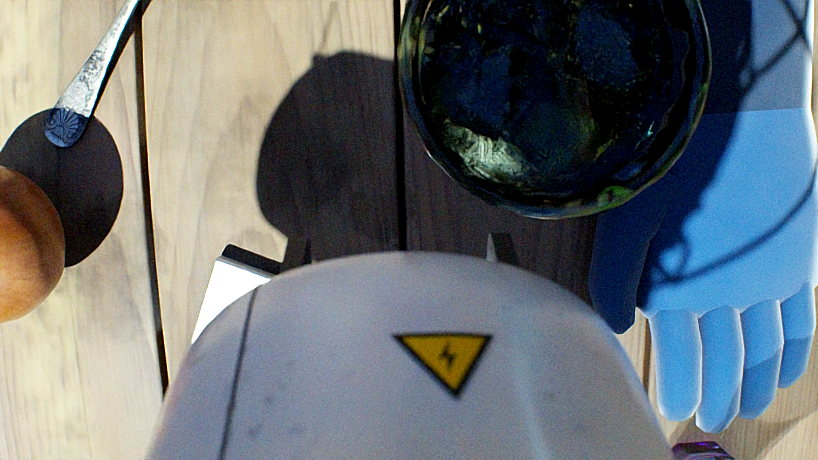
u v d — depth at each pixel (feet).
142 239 1.026
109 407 1.068
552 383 0.237
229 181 1.017
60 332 1.045
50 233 0.877
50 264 0.877
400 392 0.220
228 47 0.985
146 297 1.040
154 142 1.003
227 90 0.995
